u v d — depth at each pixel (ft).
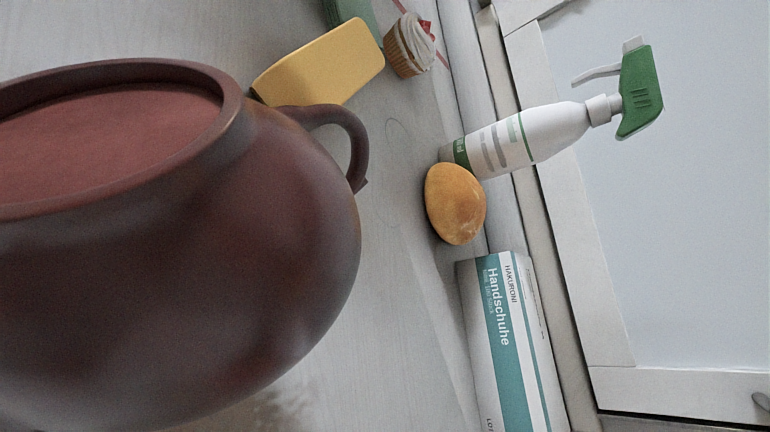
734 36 1.205
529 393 1.029
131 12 0.473
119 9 0.461
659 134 1.302
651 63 0.979
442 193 1.052
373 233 0.847
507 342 1.092
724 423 1.131
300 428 0.535
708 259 1.187
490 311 1.143
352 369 0.667
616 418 1.273
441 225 1.066
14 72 0.358
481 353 1.141
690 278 1.211
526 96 1.608
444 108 1.621
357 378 0.672
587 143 1.452
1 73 0.350
